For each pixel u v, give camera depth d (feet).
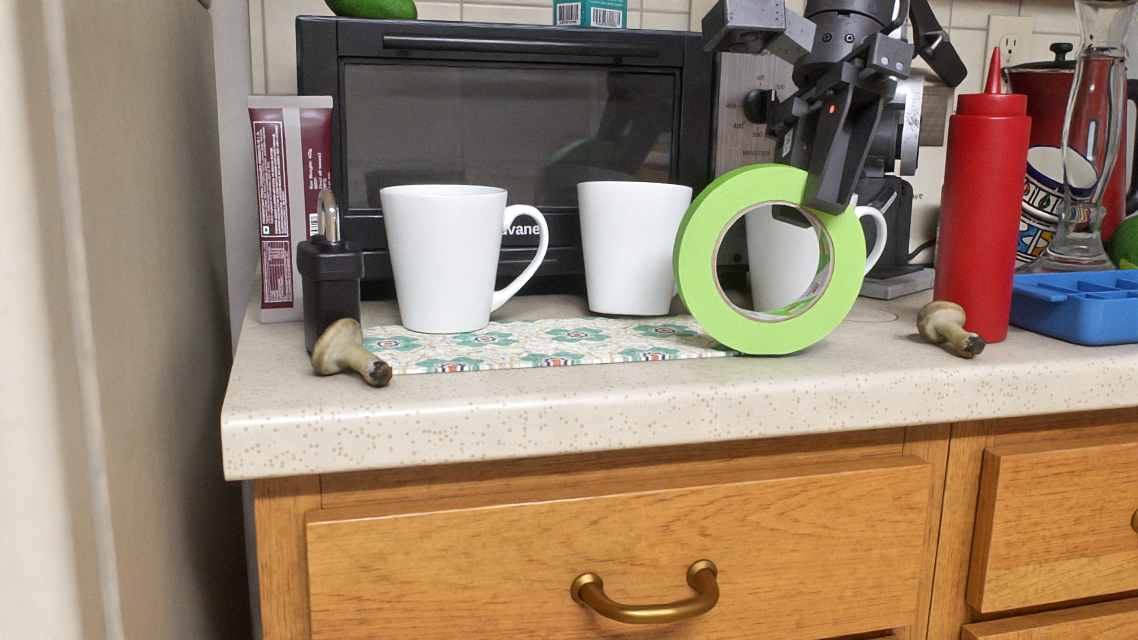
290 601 1.841
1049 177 3.210
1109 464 2.251
